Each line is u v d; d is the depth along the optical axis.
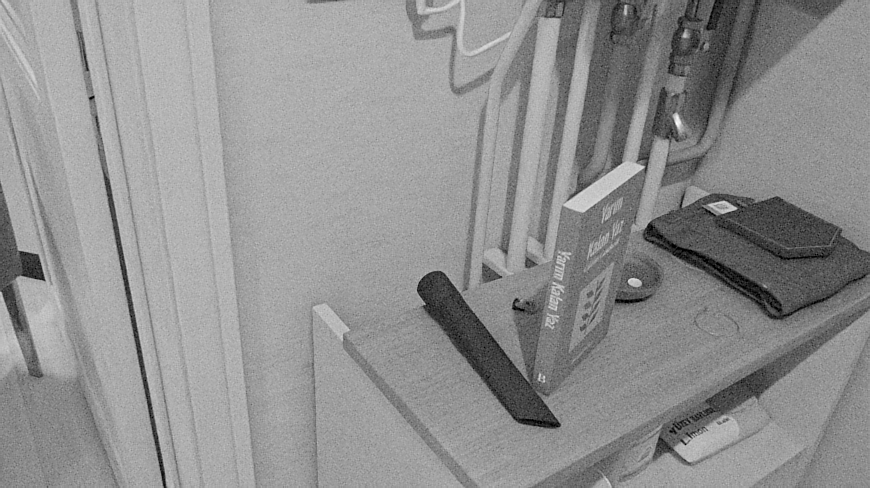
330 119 0.771
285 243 0.811
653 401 0.719
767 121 1.105
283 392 0.914
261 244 0.792
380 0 0.740
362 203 0.848
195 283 0.757
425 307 0.836
